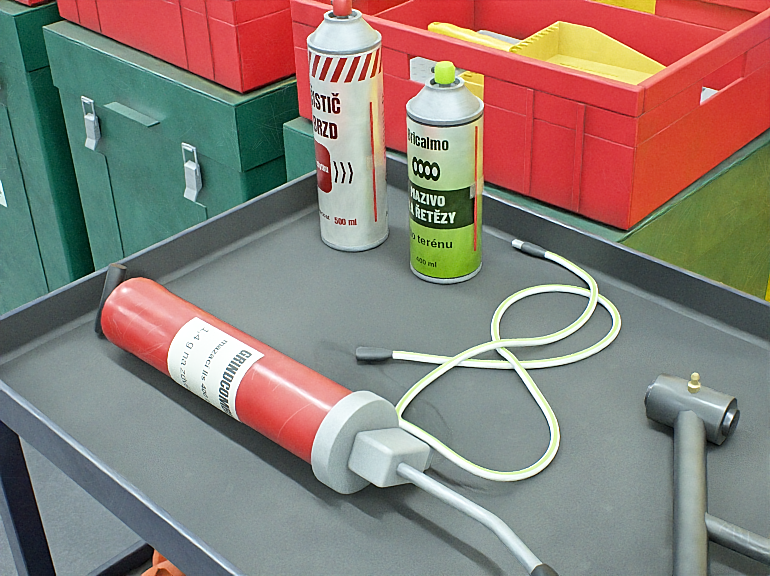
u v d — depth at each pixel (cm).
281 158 163.4
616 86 111.3
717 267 140.2
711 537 70.9
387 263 104.5
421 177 96.0
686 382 81.7
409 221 100.8
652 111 113.4
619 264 99.1
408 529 75.1
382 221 106.3
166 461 81.9
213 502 78.1
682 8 143.4
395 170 115.5
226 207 165.7
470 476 79.3
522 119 121.4
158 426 85.4
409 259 105.0
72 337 96.1
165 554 73.8
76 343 95.3
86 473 78.3
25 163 211.0
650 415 82.4
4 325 92.6
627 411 84.8
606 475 78.9
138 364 92.3
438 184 95.6
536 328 94.6
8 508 97.2
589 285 98.3
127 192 186.4
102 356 93.5
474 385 88.2
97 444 83.9
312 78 99.0
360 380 89.4
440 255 99.3
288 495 78.4
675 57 147.1
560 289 98.9
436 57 126.0
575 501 76.8
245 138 156.6
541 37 145.4
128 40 171.8
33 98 198.3
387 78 132.9
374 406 76.2
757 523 74.4
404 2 169.8
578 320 94.2
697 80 118.5
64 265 217.6
